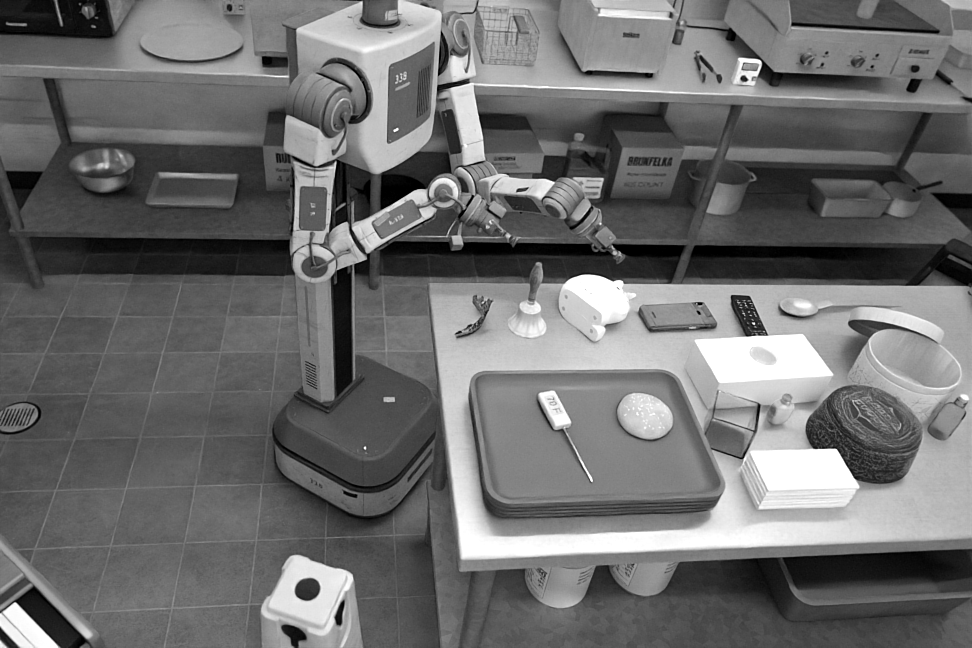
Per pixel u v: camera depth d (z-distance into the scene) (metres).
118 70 2.363
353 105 1.424
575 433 1.345
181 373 2.664
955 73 2.977
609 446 1.330
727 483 1.337
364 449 2.143
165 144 3.360
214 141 3.374
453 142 1.774
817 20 2.659
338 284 2.003
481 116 3.425
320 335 2.064
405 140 1.613
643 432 1.340
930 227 3.342
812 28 2.642
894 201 3.351
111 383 2.601
